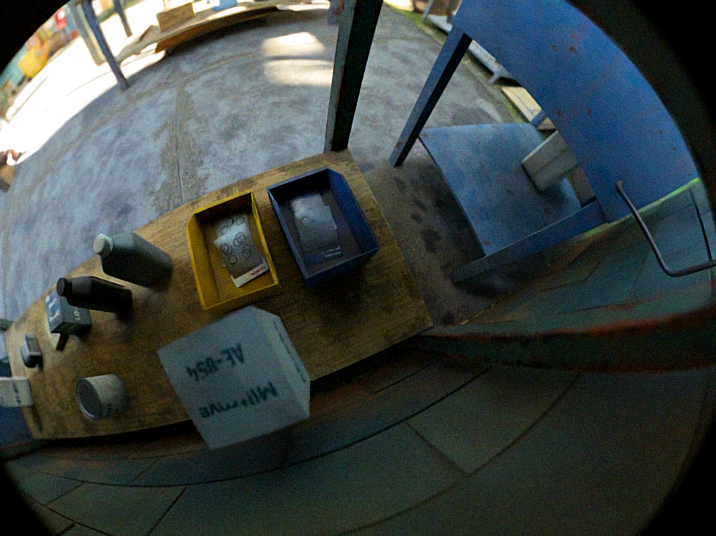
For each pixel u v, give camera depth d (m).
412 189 0.909
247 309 0.291
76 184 0.725
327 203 0.632
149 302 0.521
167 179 0.798
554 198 0.804
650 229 0.376
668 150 0.100
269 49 1.030
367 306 0.594
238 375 0.272
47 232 0.647
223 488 0.269
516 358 0.276
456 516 0.125
